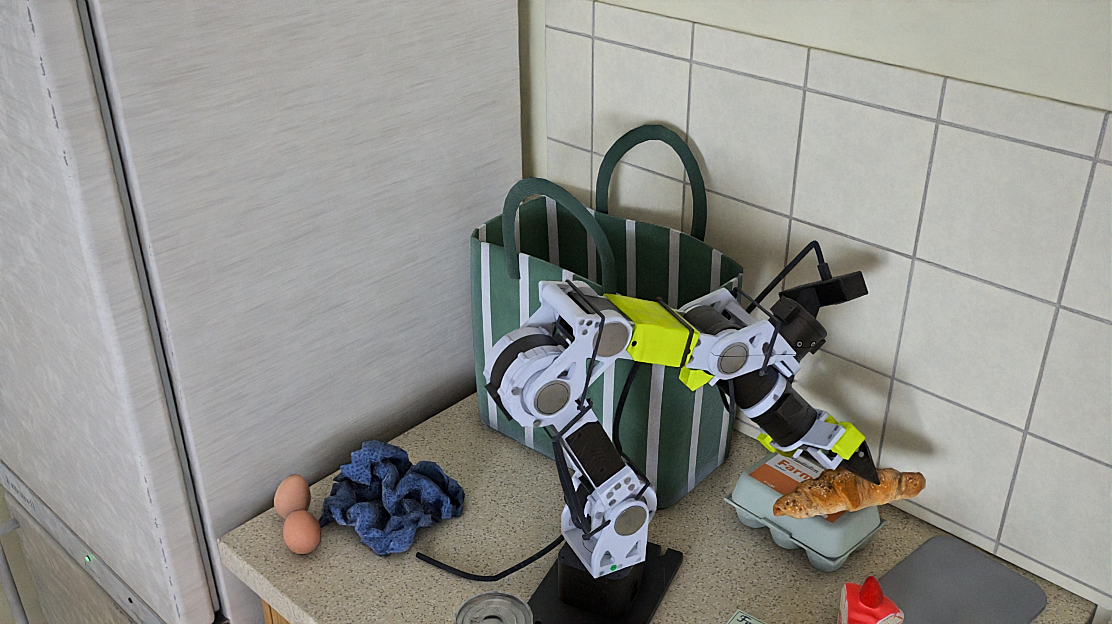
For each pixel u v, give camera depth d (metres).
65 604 1.716
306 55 1.177
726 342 1.045
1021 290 1.095
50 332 1.244
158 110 1.071
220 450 1.274
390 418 1.472
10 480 1.678
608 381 1.265
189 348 1.193
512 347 0.988
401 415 1.486
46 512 1.593
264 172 1.188
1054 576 1.192
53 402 1.342
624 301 1.039
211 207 1.153
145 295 1.144
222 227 1.172
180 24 1.058
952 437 1.217
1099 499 1.120
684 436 1.274
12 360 1.401
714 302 1.115
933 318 1.177
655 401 1.229
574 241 1.460
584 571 1.129
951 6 1.046
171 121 1.086
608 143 1.418
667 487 1.294
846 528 1.185
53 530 1.604
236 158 1.156
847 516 1.194
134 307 1.127
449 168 1.394
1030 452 1.156
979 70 1.051
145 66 1.046
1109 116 0.975
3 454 1.630
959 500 1.242
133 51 1.032
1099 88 0.980
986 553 1.241
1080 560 1.162
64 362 1.250
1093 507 1.128
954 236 1.124
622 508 1.086
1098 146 0.991
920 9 1.069
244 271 1.213
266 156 1.183
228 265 1.194
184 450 1.251
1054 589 1.190
